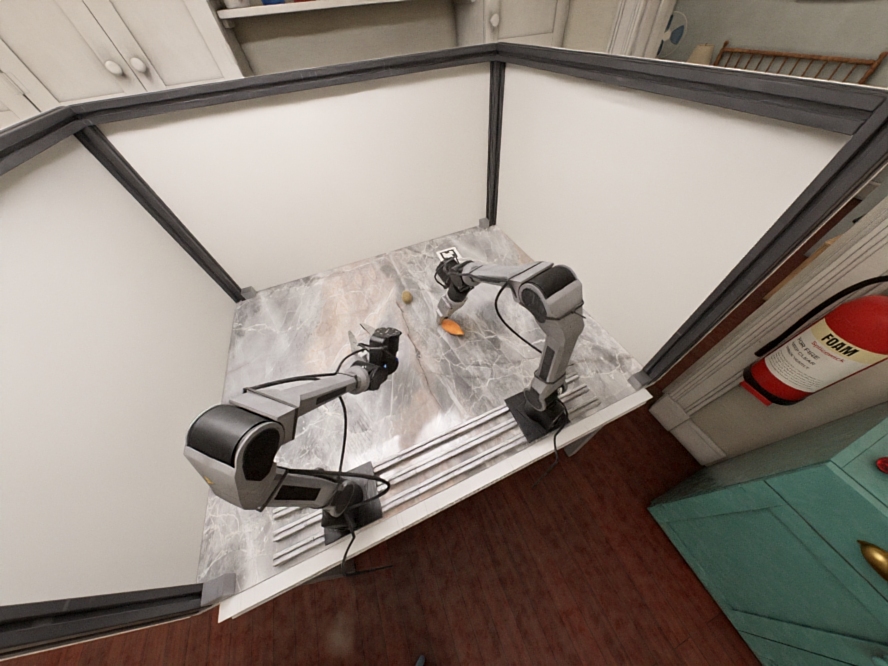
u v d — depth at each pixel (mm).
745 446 1149
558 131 817
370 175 1033
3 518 357
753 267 482
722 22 3275
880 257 675
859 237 703
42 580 370
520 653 1010
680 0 3552
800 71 2875
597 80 615
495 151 1129
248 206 946
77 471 449
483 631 1052
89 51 825
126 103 664
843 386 821
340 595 1142
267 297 1139
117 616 401
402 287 1125
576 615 1063
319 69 758
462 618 1078
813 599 694
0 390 397
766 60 3063
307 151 906
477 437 706
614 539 1203
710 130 495
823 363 727
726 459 1240
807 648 741
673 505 1038
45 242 524
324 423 776
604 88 646
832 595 651
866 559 547
